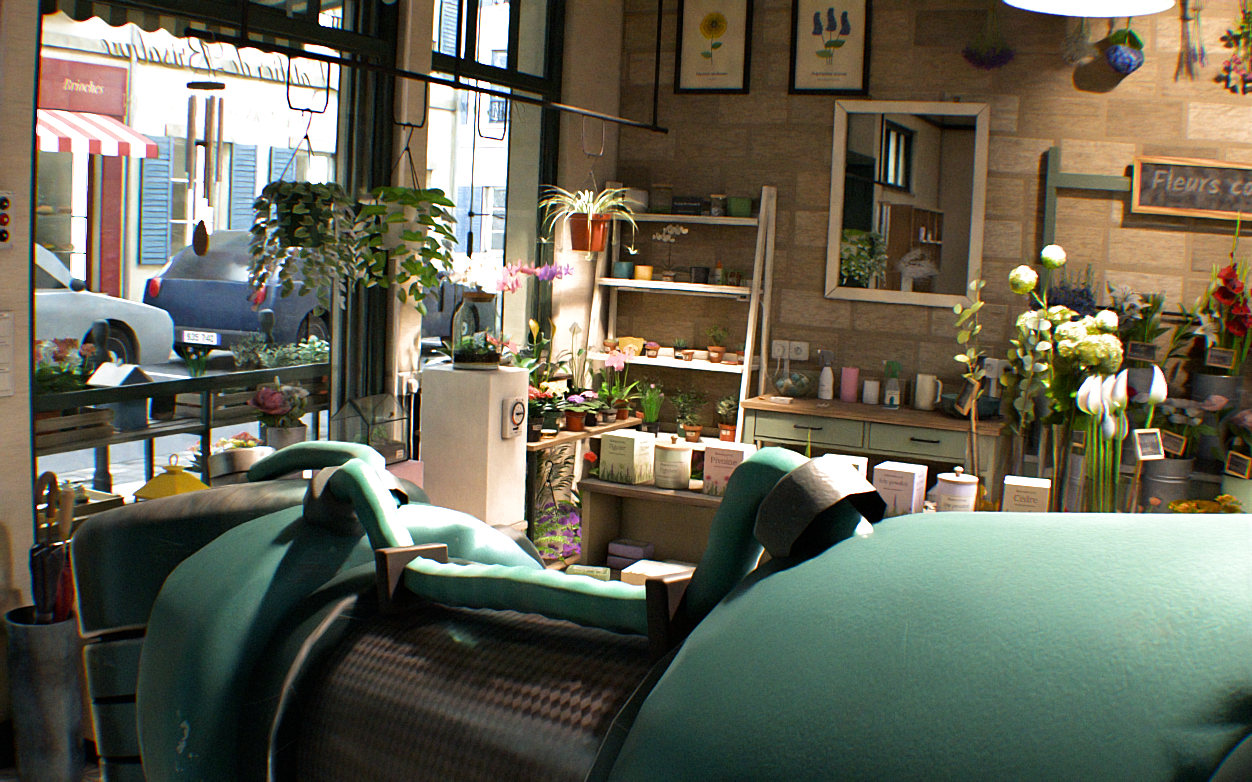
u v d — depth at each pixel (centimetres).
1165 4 288.2
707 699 11.2
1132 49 485.5
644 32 605.8
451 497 442.7
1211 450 486.0
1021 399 297.7
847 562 11.9
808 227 580.8
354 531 21.8
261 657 20.7
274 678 19.9
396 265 463.9
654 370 622.4
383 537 20.6
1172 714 8.0
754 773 10.2
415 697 17.4
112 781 24.4
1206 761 7.5
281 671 19.8
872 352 574.0
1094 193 523.0
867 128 561.7
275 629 20.9
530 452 462.2
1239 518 10.2
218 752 20.2
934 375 554.4
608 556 271.5
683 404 593.2
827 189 575.0
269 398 380.2
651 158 611.4
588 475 626.6
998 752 8.7
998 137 538.5
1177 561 9.4
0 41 297.9
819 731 10.0
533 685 15.8
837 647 10.6
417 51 463.8
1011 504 230.9
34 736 309.2
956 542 11.4
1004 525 11.6
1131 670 8.5
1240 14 487.0
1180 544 9.7
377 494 21.0
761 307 595.1
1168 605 8.9
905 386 569.0
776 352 586.9
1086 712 8.4
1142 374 494.1
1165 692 8.1
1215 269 503.9
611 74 604.6
